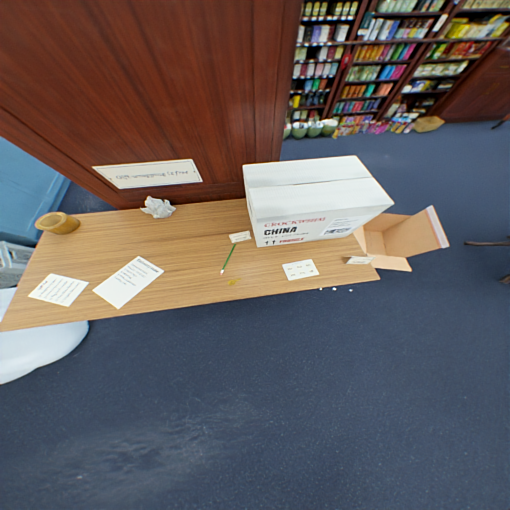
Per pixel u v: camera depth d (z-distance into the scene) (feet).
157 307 1.561
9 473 2.899
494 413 3.316
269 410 3.315
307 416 3.276
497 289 4.523
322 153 7.431
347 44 5.567
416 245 4.037
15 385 3.474
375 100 8.124
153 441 3.097
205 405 3.344
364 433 3.167
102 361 3.684
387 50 5.953
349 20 5.458
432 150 7.599
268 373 3.601
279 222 1.303
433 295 4.433
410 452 3.052
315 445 3.087
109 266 1.756
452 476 2.917
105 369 3.615
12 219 4.497
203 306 4.258
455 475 2.923
